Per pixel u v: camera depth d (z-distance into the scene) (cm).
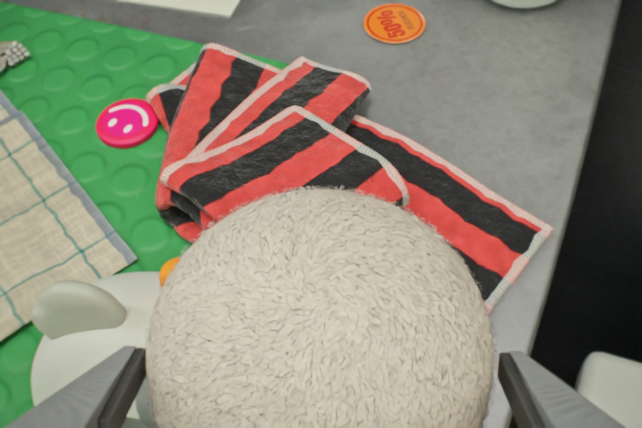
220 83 41.4
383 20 47.6
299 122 39.1
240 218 16.0
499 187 40.0
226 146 37.7
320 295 14.4
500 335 35.2
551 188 39.8
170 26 48.4
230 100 40.8
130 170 41.3
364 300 14.4
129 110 43.1
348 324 14.2
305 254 14.9
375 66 45.5
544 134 42.0
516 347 34.8
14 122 43.5
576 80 44.2
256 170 36.7
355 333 14.2
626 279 82.4
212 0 49.5
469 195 39.4
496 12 47.8
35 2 50.8
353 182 36.6
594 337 92.0
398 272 15.0
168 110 41.5
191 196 35.1
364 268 14.8
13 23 49.1
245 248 15.3
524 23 47.1
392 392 14.2
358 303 14.4
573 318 90.8
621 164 71.2
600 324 89.8
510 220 38.4
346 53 46.2
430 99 43.8
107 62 46.3
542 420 14.1
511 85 44.2
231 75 42.0
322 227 15.3
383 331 14.3
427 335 14.7
